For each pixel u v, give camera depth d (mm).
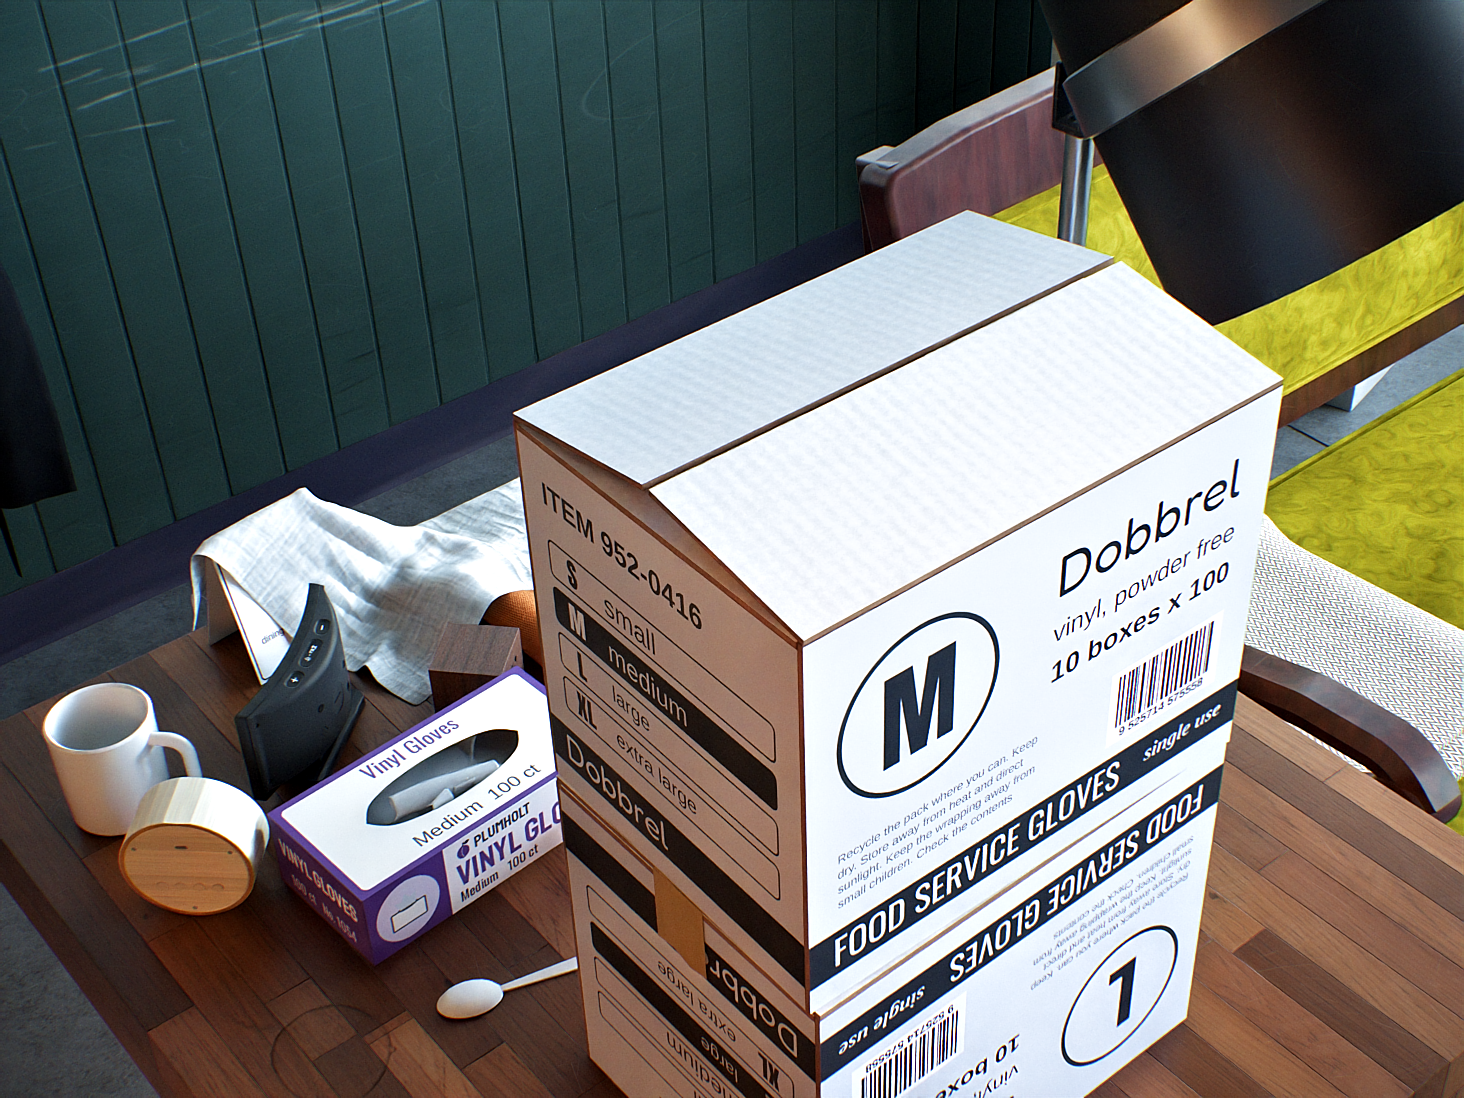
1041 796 1226
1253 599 2343
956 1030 1295
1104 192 2215
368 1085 1492
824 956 1161
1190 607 1229
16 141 2688
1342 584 2358
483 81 3094
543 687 1707
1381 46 1432
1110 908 1354
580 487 1139
